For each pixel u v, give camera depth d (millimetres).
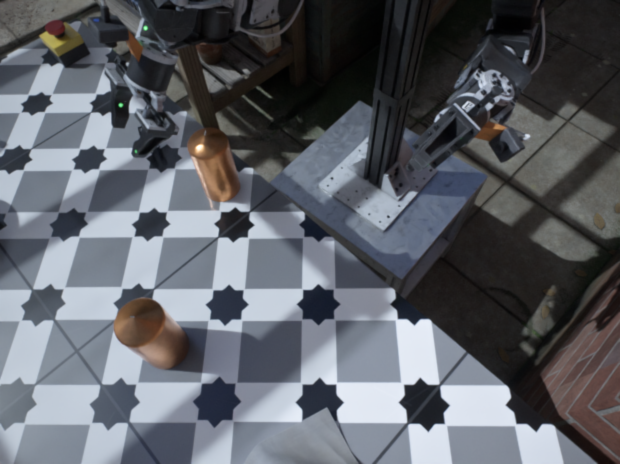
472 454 642
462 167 1263
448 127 565
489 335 1505
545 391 986
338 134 1333
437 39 2239
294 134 1956
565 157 1859
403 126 1060
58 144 947
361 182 1234
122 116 686
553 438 650
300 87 2095
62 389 701
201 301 767
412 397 682
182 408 683
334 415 673
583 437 769
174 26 578
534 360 1360
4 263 812
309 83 2107
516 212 1738
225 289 776
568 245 1662
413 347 719
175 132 627
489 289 1585
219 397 689
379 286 772
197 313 756
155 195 877
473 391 684
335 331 735
